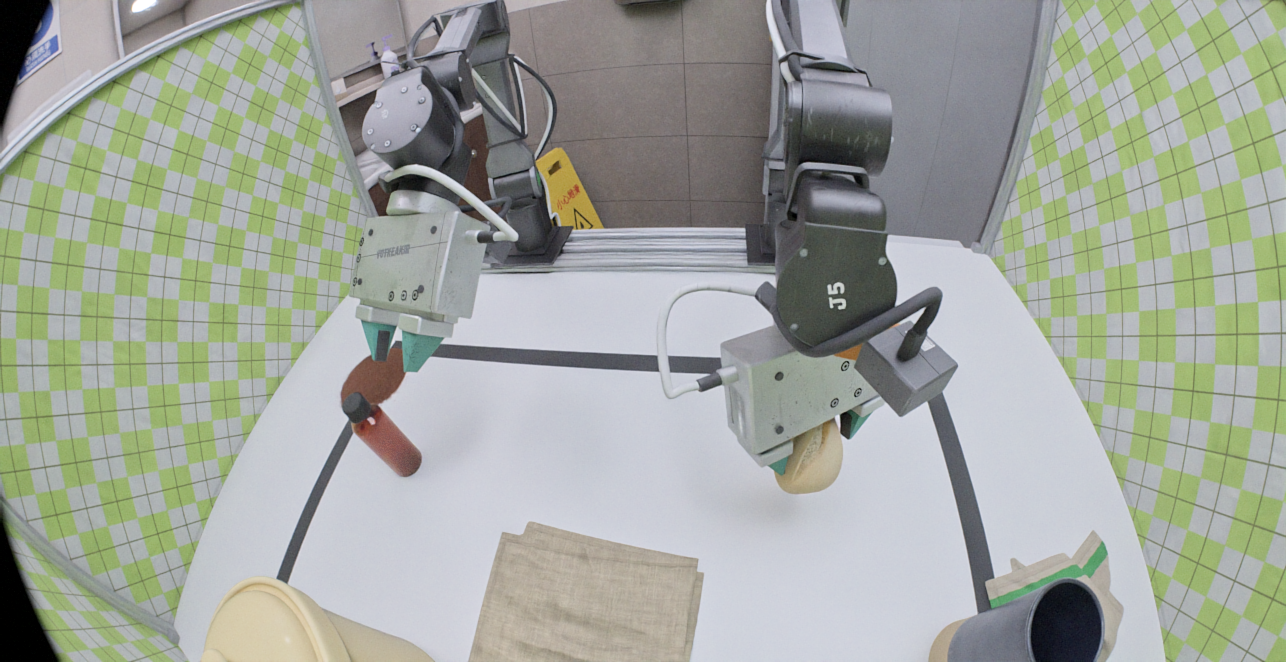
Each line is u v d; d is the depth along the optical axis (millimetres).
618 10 1215
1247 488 116
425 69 220
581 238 744
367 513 358
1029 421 423
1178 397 247
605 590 321
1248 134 107
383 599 287
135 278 187
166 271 248
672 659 271
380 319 277
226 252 370
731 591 323
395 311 271
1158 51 200
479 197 1468
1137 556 248
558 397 494
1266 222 109
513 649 271
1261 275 124
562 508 386
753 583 328
